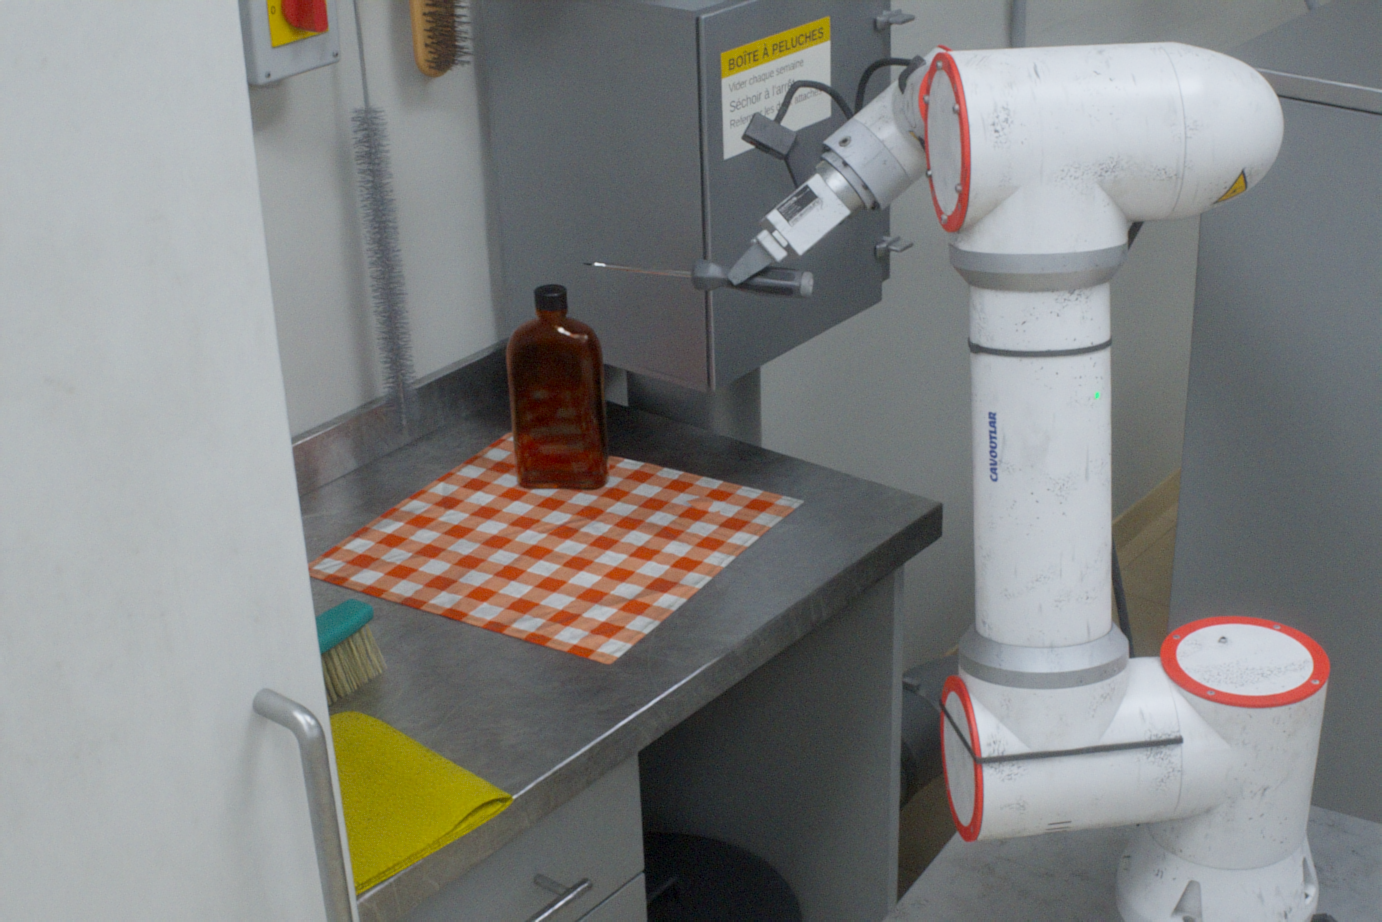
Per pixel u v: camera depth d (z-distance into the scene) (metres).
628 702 1.695
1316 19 1.888
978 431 1.324
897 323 2.925
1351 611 1.876
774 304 2.112
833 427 2.860
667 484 2.056
